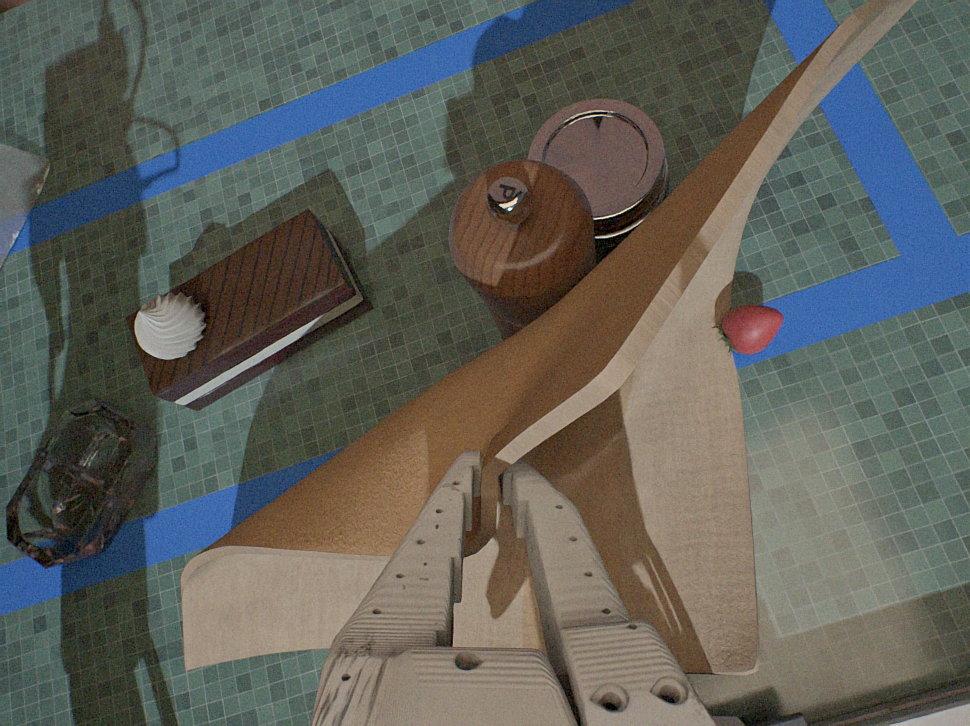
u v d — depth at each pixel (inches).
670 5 16.82
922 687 12.32
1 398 17.86
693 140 15.82
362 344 16.19
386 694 4.77
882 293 14.14
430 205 16.76
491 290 9.09
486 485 6.85
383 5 18.58
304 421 16.00
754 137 6.61
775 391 14.08
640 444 14.18
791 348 14.22
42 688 15.64
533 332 8.86
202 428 16.48
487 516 7.19
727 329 13.87
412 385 15.69
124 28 20.28
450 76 17.58
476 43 17.67
